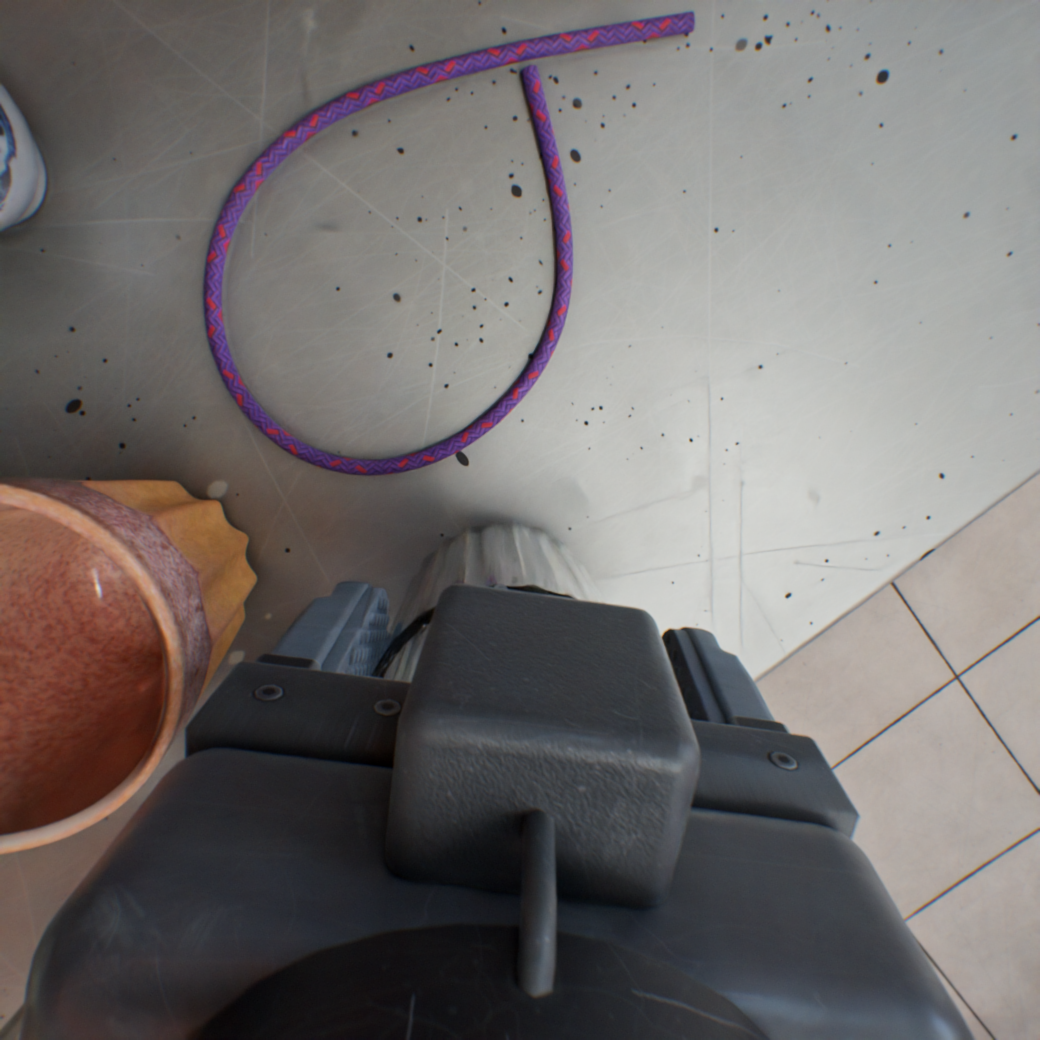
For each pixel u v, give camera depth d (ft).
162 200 0.757
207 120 0.748
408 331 0.796
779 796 0.344
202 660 0.576
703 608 0.874
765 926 0.267
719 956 0.252
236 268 0.773
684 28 0.751
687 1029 0.206
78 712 0.673
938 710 4.196
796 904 0.279
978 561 4.059
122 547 0.509
